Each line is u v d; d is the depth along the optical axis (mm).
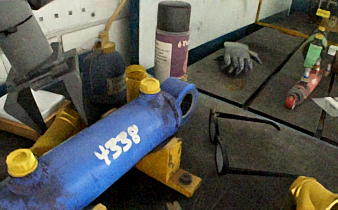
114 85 503
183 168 399
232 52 901
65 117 340
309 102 752
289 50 1155
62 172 240
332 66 989
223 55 932
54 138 320
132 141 305
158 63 494
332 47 1204
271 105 710
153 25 731
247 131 494
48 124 410
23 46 280
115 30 718
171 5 427
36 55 295
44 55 305
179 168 382
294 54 1116
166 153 333
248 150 449
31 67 299
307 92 721
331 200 277
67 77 305
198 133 474
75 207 247
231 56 883
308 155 453
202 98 578
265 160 432
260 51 1084
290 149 462
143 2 655
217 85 772
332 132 634
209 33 1059
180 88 393
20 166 203
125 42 775
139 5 654
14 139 409
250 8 1361
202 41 1035
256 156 438
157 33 464
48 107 407
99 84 493
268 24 1479
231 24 1221
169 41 459
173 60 482
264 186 384
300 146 472
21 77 294
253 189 377
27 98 330
